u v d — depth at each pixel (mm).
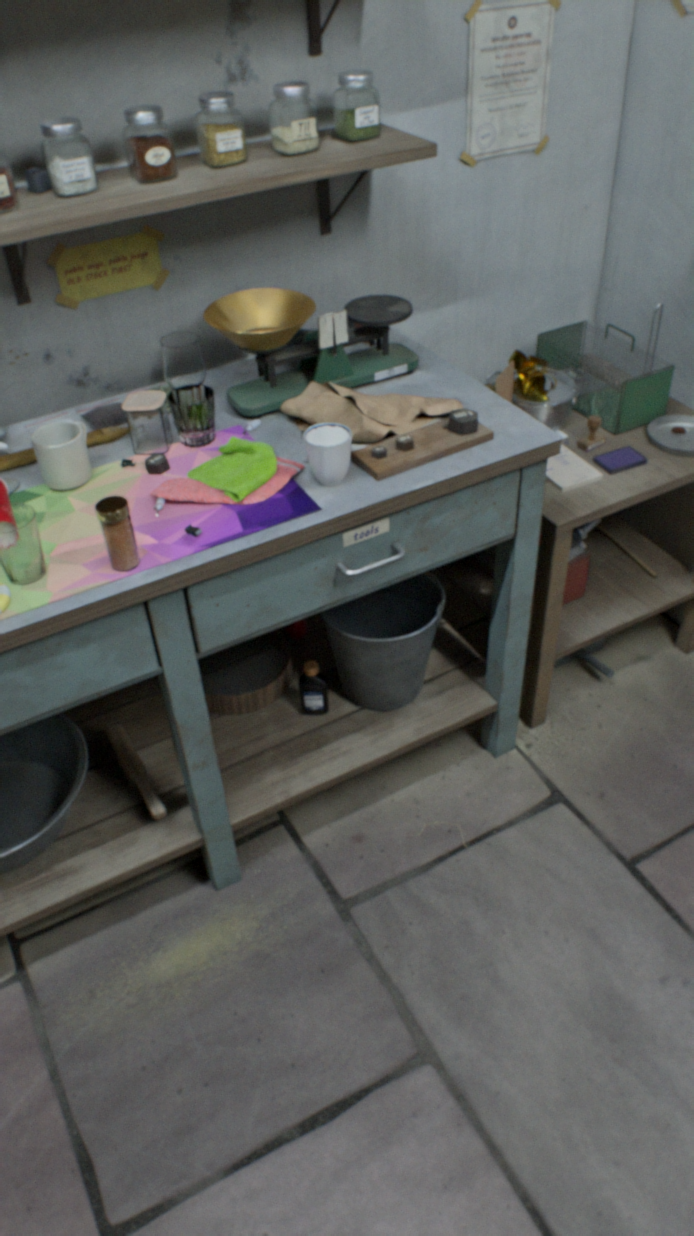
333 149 1643
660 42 1917
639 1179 1498
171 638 1496
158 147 1488
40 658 1387
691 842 1994
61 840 1848
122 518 1342
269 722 2069
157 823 1870
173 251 1765
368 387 1837
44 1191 1524
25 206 1469
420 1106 1606
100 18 1484
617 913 1875
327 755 1988
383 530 1585
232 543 1455
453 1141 1559
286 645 2176
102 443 1711
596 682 2376
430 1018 1728
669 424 2125
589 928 1852
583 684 2373
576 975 1778
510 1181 1511
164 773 1970
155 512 1526
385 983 1790
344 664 2004
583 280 2307
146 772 1902
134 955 1852
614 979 1767
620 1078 1625
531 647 2122
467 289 2151
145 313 1809
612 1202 1474
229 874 1941
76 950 1866
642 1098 1596
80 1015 1760
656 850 1990
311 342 1789
